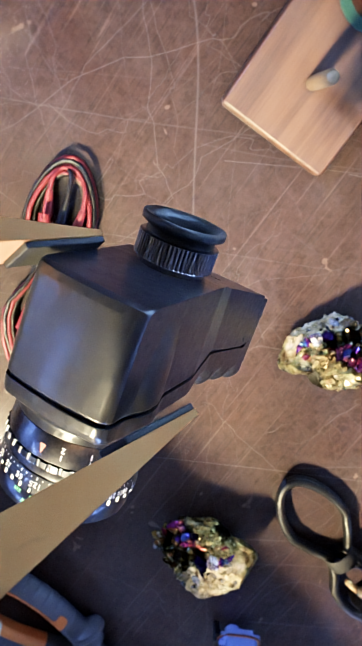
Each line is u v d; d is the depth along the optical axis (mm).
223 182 415
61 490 134
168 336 174
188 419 178
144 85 397
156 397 182
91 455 176
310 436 472
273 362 454
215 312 204
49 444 175
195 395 463
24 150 410
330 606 520
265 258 431
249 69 379
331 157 395
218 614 524
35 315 168
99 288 161
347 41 374
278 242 427
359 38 373
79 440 174
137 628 529
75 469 177
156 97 399
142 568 510
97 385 163
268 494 488
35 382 171
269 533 499
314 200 418
